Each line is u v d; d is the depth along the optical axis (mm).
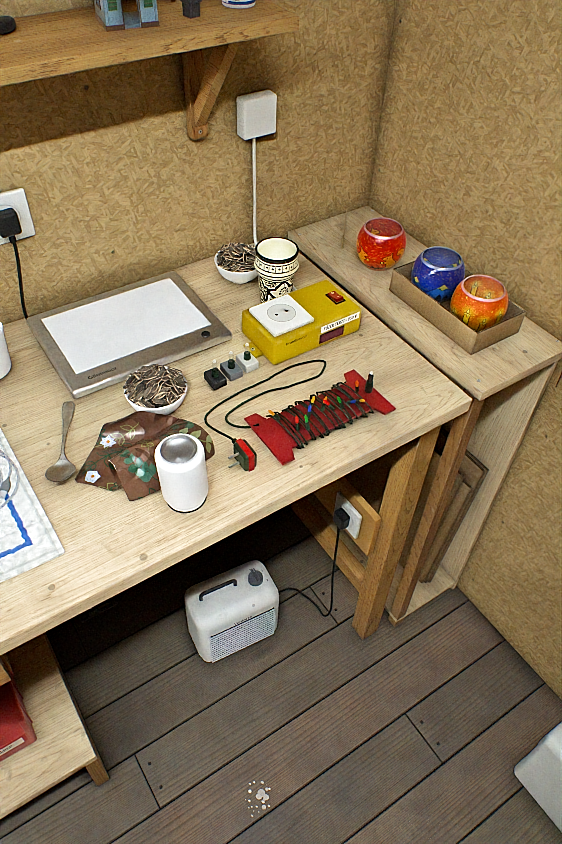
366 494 1903
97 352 1128
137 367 1108
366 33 1248
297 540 1963
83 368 1099
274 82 1206
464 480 1572
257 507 945
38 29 883
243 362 1132
